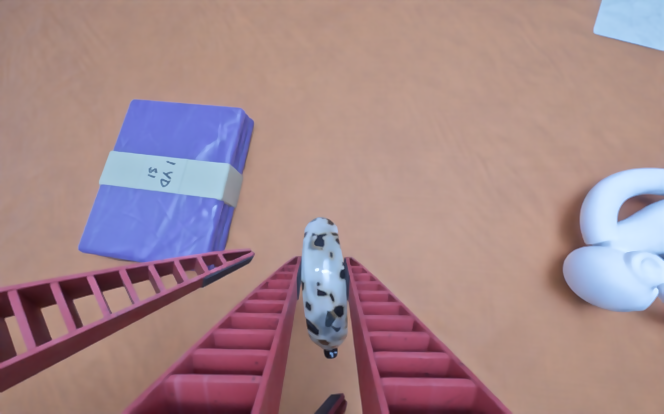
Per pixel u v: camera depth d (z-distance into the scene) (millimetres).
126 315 112
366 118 329
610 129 300
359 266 157
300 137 330
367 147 319
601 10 338
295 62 358
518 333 258
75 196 336
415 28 356
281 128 336
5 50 409
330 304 148
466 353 258
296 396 261
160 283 122
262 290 124
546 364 250
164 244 268
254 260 297
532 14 346
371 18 366
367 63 348
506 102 319
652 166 286
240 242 304
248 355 82
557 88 317
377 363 82
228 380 71
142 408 65
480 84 327
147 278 135
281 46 367
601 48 325
